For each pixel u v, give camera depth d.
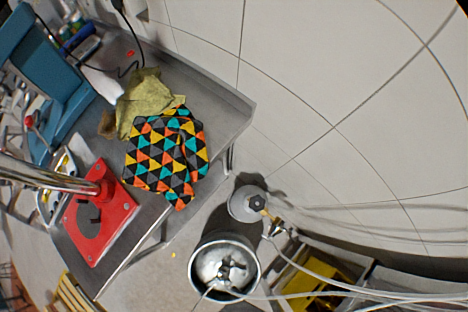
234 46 0.250
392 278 0.268
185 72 0.413
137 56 0.443
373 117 0.170
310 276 0.744
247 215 0.681
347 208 0.407
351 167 0.281
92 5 0.365
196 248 0.796
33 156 0.313
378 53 0.104
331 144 0.281
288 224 0.509
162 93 0.366
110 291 0.965
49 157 0.344
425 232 0.180
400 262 0.335
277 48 0.200
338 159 0.296
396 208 0.236
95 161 0.360
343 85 0.174
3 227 0.834
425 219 0.169
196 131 0.336
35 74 0.191
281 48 0.196
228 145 0.399
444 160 0.095
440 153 0.099
